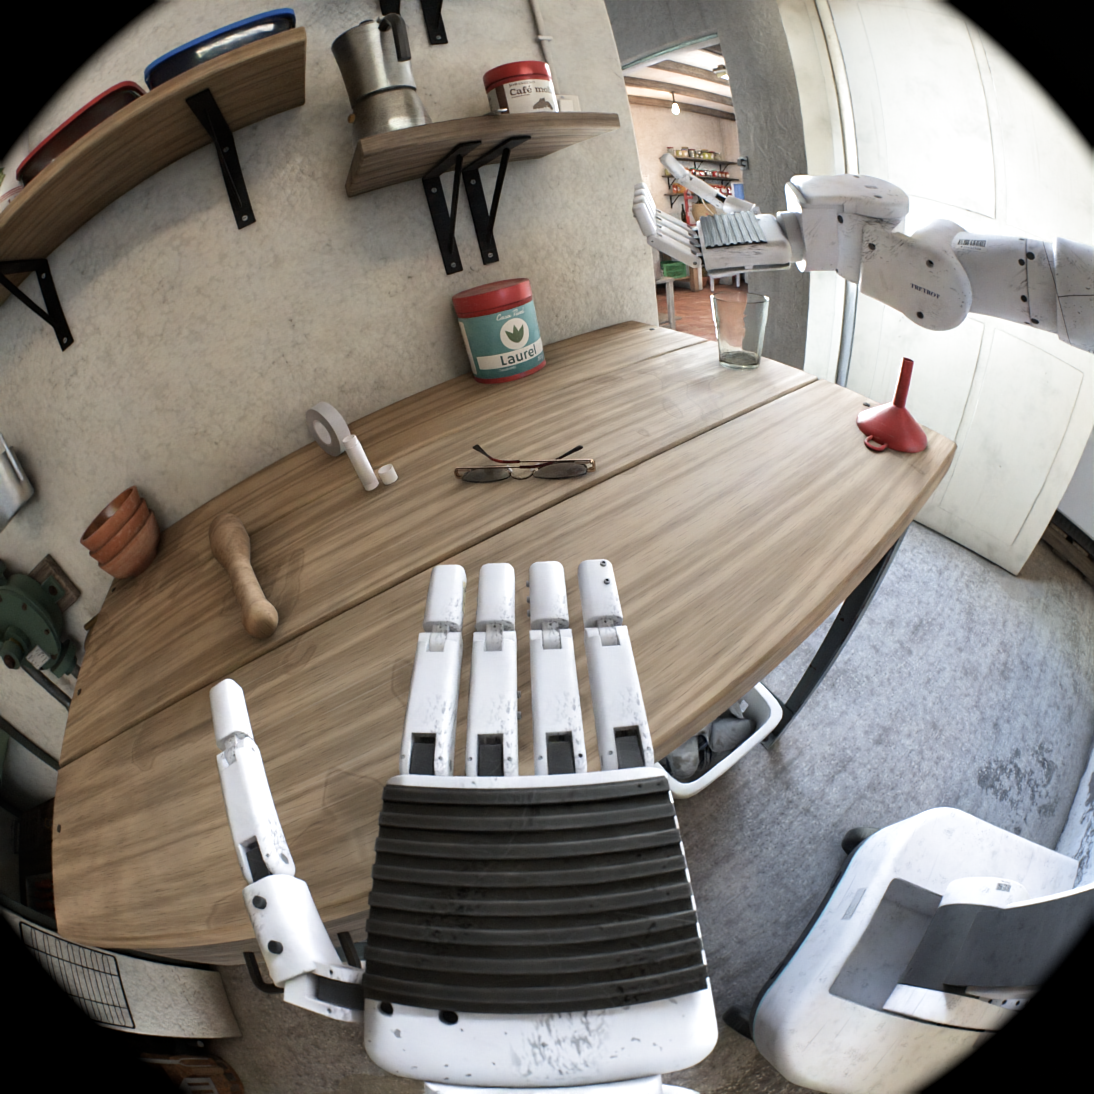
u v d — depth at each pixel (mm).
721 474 324
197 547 408
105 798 161
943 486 1092
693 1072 308
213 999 347
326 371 524
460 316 512
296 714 222
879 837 439
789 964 356
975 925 140
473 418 485
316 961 53
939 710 766
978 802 535
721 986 470
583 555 285
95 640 313
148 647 289
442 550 315
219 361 428
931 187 562
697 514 294
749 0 521
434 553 314
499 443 425
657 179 3898
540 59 359
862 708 860
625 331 659
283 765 195
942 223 181
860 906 328
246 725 119
